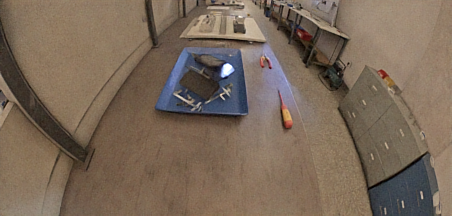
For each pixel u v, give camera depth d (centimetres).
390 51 92.0
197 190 31.9
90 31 30.6
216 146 40.0
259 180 34.0
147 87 55.2
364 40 139.1
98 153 34.9
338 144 134.0
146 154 37.0
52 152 21.9
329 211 87.9
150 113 46.5
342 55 201.9
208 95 48.2
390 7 64.9
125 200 27.8
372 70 105.8
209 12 144.9
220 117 46.7
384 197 63.7
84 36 28.7
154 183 32.0
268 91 56.0
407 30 51.5
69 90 27.1
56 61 20.3
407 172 44.9
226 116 47.0
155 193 30.3
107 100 47.1
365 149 109.6
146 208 27.5
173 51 75.6
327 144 134.5
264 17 477.5
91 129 38.4
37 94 15.4
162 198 29.8
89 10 26.6
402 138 59.4
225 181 33.7
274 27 391.3
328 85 207.8
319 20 218.6
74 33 24.1
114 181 30.5
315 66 246.3
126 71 58.3
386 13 77.0
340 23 188.3
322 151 129.1
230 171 35.5
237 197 31.2
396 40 76.0
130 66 61.0
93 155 34.1
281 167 36.2
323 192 100.9
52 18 14.1
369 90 108.5
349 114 140.6
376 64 123.9
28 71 11.4
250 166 36.5
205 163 36.7
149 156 36.7
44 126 17.2
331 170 114.4
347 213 82.2
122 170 32.9
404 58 69.8
